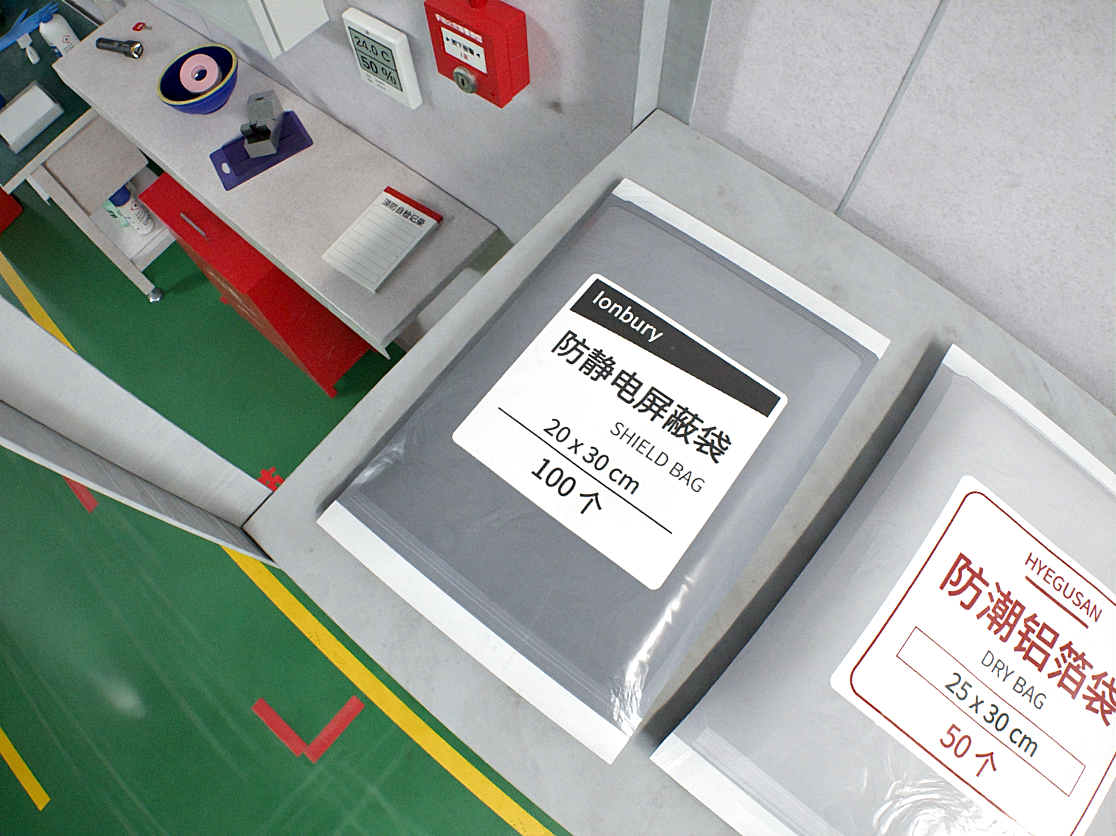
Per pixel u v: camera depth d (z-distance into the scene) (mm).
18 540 1813
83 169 1647
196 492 359
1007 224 420
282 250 973
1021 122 359
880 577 360
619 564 375
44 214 2283
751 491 391
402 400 446
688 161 517
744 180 509
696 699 374
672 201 502
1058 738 319
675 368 419
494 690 378
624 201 487
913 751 324
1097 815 303
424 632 391
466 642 378
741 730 339
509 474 396
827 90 444
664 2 440
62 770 1565
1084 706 324
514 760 364
